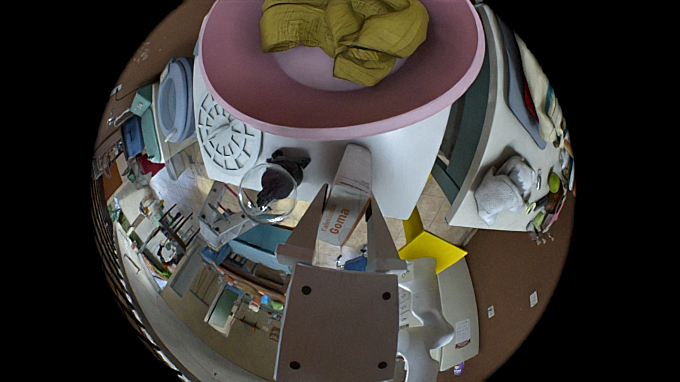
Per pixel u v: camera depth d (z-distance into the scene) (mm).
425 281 438
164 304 1358
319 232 190
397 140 238
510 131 124
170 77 206
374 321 71
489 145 160
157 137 402
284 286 1528
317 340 59
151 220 3632
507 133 130
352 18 97
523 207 182
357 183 156
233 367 1000
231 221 935
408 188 285
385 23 73
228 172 346
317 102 174
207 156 331
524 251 422
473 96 189
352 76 161
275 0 65
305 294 78
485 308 608
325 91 206
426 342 238
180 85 234
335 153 275
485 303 647
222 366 795
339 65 146
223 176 370
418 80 120
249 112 134
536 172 119
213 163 340
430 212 1287
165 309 1180
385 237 134
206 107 252
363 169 185
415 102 107
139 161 897
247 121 133
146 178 1082
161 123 330
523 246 453
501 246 752
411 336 271
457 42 61
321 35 139
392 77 169
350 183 153
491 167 171
